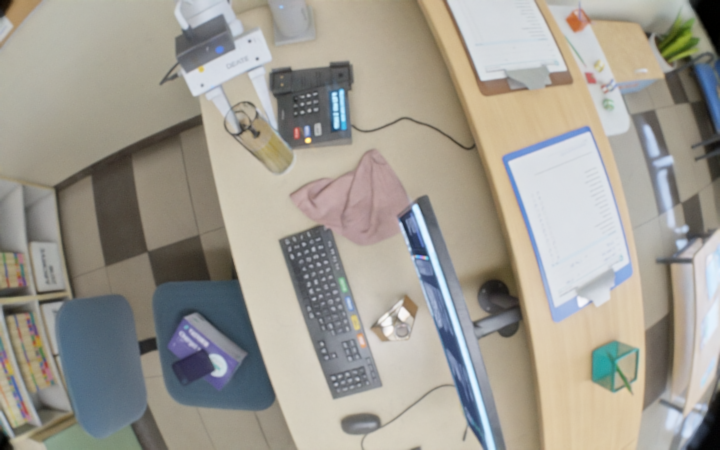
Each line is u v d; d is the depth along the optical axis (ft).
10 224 4.459
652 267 5.545
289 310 3.251
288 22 3.071
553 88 2.188
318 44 3.385
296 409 3.197
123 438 4.888
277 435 5.545
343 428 3.092
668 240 5.561
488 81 2.187
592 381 2.051
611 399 2.051
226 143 3.347
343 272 3.194
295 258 3.218
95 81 3.438
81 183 5.866
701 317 4.102
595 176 2.134
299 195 3.246
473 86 2.197
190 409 5.594
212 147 3.348
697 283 4.149
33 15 1.764
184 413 5.591
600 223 2.116
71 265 5.781
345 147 3.320
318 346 3.190
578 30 4.171
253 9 3.428
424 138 3.311
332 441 3.172
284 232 3.290
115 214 5.811
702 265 4.162
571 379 2.075
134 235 5.781
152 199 5.807
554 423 2.058
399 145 3.312
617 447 2.014
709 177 5.595
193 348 3.686
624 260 2.096
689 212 5.573
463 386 2.349
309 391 3.206
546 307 2.110
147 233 5.777
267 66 3.382
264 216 3.301
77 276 5.770
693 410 5.198
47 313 4.682
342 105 3.097
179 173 5.820
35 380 3.719
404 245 3.263
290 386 3.212
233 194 3.319
